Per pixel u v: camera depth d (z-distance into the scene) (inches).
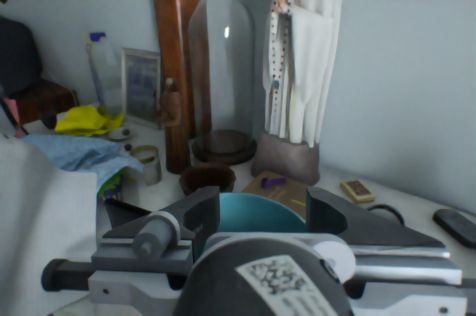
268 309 2.32
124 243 4.85
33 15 50.38
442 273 4.00
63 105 50.15
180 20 23.94
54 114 31.63
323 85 19.11
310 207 6.93
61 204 17.70
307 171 21.38
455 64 17.52
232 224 14.79
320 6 16.29
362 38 20.05
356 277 4.16
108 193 19.86
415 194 22.08
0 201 10.50
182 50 25.10
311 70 17.65
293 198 18.70
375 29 19.36
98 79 33.20
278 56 19.00
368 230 4.98
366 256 4.36
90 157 24.11
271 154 21.75
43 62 52.16
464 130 18.56
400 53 19.02
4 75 45.43
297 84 18.45
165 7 24.18
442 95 18.53
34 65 49.40
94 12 38.69
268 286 2.59
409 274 4.06
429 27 17.58
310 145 20.85
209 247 4.01
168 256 4.53
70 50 47.16
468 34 16.64
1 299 12.38
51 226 16.91
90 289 4.34
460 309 3.75
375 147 22.54
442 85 18.32
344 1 19.83
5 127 10.85
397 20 18.41
